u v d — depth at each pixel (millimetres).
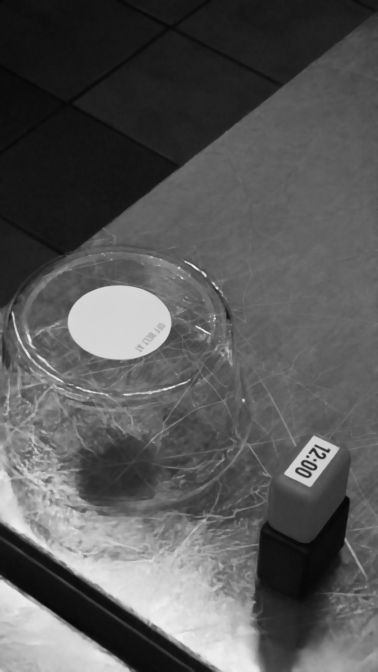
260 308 1033
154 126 2492
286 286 1044
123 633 913
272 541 883
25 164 2434
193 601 904
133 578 911
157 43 2606
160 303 948
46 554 920
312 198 1092
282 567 892
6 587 905
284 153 1117
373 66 1173
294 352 1012
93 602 916
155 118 2503
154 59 2583
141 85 2546
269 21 2647
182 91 2541
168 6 2661
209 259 1056
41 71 2559
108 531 929
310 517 863
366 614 902
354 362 1009
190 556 921
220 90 2545
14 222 2365
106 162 2442
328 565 913
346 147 1122
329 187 1099
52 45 2596
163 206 1083
